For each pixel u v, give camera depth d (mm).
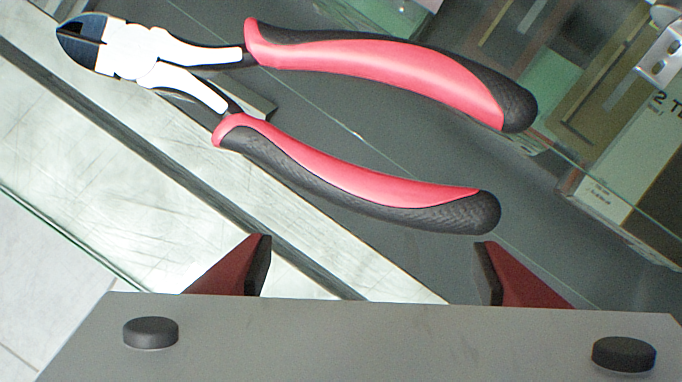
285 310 114
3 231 1371
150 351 102
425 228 356
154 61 362
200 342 104
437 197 351
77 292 1370
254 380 95
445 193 351
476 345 104
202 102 361
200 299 118
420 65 345
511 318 111
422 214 353
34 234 1366
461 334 107
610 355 97
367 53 347
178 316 112
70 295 1372
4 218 1368
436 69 344
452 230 354
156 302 117
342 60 350
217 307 115
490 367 98
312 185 358
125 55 363
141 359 100
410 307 115
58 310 1378
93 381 95
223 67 359
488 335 106
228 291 153
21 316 1387
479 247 189
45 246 1366
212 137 363
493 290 165
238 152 365
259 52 355
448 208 351
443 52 345
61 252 1364
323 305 116
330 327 109
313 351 102
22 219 1365
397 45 346
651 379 95
